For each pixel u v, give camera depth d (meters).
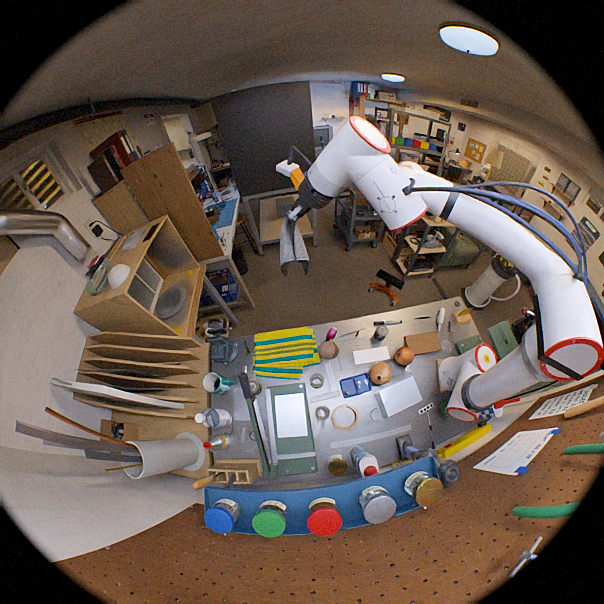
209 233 1.050
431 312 0.751
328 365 0.697
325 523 0.172
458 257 1.585
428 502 0.155
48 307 0.405
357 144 0.186
